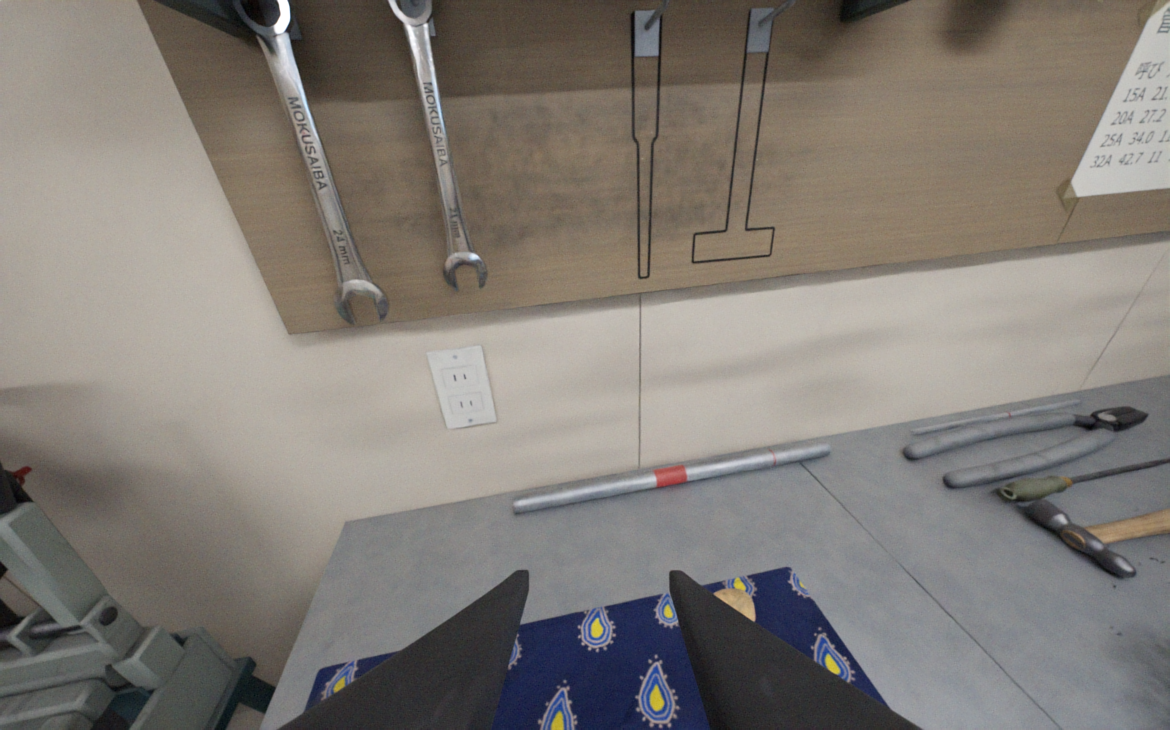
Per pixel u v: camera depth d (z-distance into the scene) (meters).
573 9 0.372
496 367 0.551
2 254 0.396
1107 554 0.484
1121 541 0.518
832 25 0.416
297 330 0.459
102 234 0.403
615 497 0.633
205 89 0.351
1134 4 0.461
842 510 0.586
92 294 0.425
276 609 0.687
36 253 0.400
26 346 0.436
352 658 0.450
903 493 0.607
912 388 0.721
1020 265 0.635
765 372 0.642
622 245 0.482
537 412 0.598
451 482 0.629
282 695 0.422
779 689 0.073
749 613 0.428
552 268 0.480
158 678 0.475
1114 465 0.631
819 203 0.503
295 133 0.351
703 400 0.645
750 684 0.074
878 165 0.494
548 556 0.548
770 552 0.534
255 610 0.679
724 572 0.513
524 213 0.446
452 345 0.525
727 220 0.491
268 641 0.720
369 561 0.558
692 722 0.382
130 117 0.367
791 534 0.556
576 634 0.457
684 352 0.596
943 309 0.649
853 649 0.428
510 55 0.379
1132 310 0.731
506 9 0.363
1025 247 0.594
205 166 0.393
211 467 0.543
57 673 0.433
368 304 0.460
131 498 0.542
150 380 0.476
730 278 0.529
